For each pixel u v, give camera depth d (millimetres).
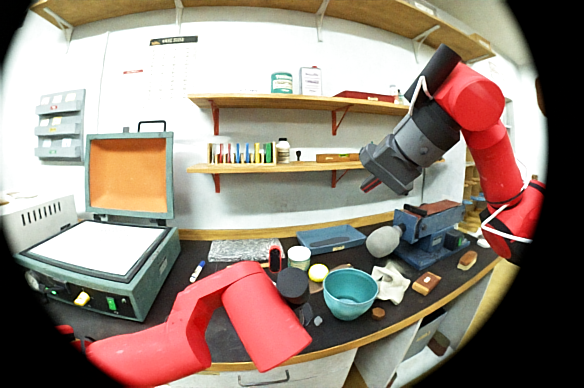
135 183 819
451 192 903
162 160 848
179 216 935
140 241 587
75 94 796
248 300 163
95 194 744
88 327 276
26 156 755
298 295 160
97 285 330
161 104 910
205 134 949
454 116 167
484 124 144
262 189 995
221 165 772
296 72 1010
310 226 1000
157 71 901
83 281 323
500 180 169
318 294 532
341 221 1027
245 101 817
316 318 422
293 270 182
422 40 1047
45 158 767
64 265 341
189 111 935
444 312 593
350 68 1057
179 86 922
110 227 649
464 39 935
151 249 547
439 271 509
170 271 626
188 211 942
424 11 815
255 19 972
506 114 1595
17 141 736
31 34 719
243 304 160
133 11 843
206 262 722
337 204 1058
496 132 167
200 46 933
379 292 466
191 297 162
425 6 848
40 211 489
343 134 1055
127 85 877
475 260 480
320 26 993
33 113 762
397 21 967
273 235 971
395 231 624
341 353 343
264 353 120
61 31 776
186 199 939
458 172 862
